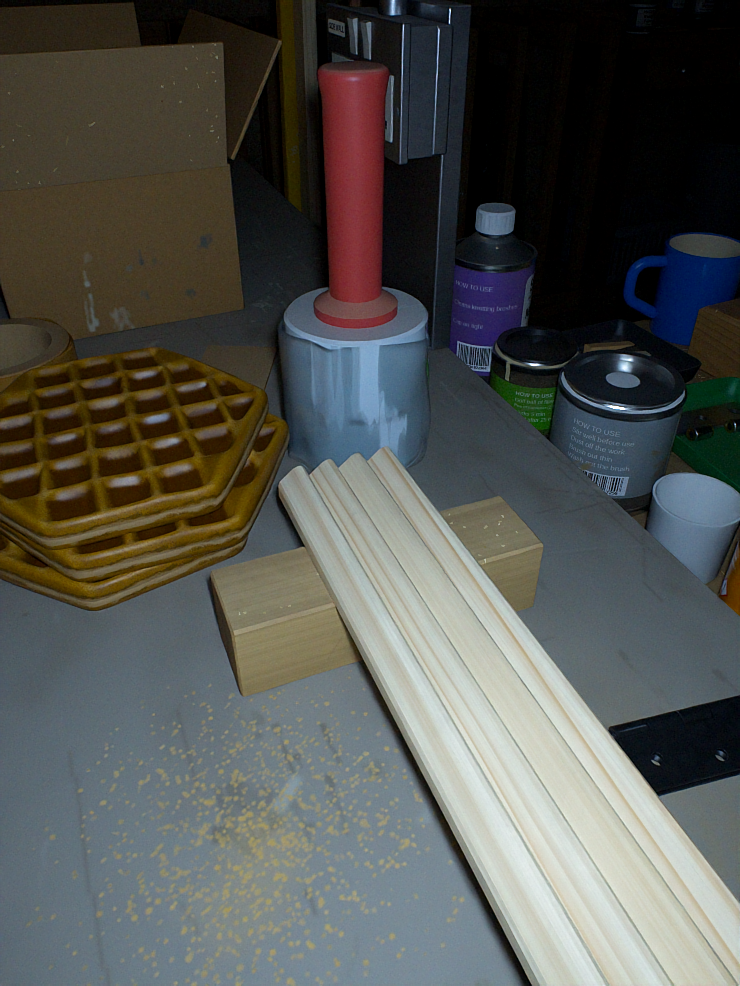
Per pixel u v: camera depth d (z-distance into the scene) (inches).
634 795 10.16
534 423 25.97
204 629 15.76
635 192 128.33
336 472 15.93
